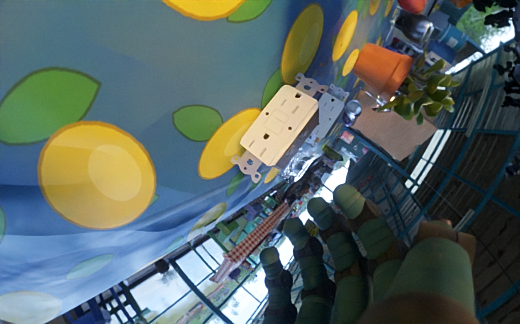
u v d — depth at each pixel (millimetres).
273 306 66
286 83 141
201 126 95
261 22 73
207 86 79
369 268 52
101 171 52
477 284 609
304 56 132
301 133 132
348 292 51
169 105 67
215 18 54
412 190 3097
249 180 227
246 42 77
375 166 8073
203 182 135
